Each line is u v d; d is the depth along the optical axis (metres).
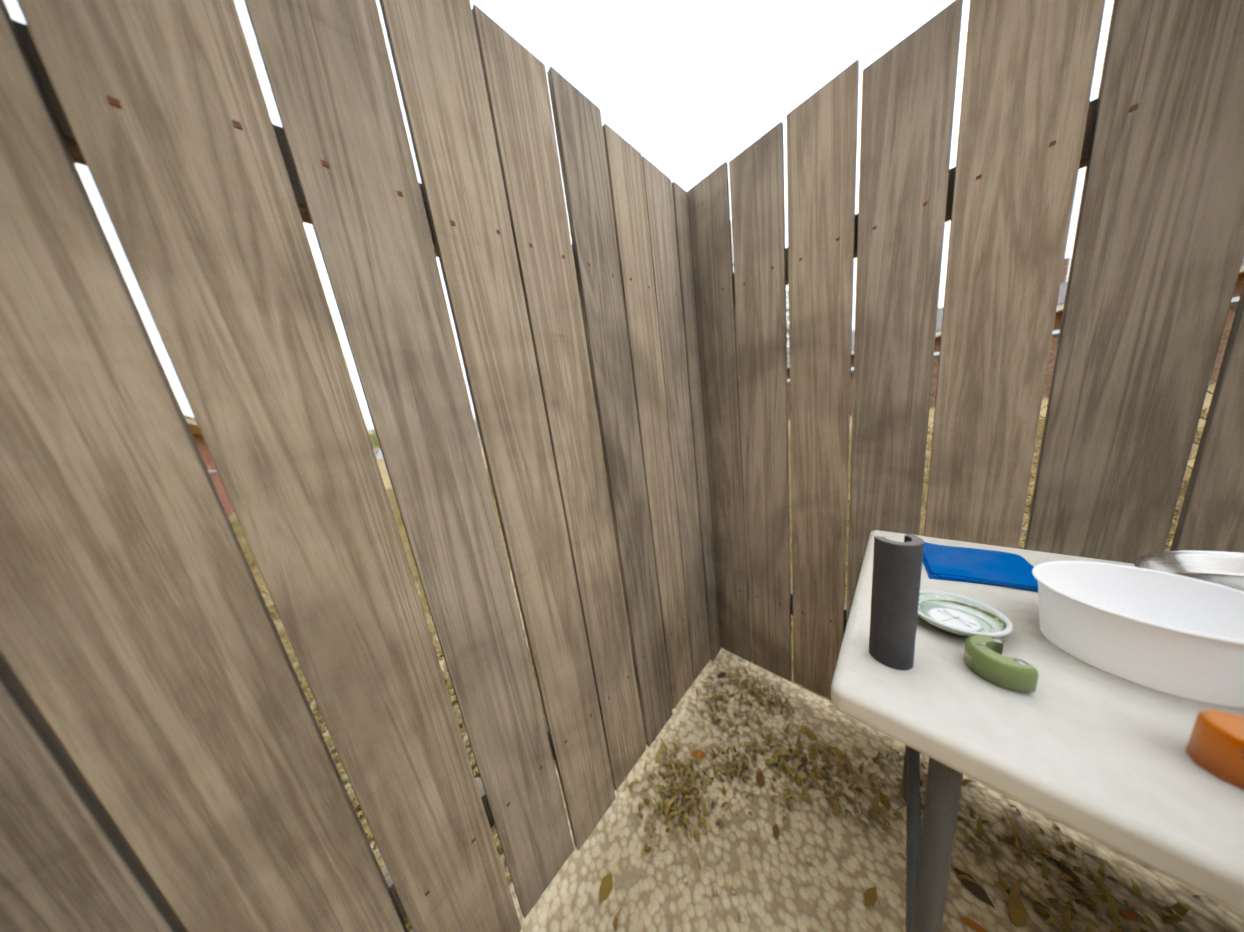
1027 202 0.513
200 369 0.301
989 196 0.538
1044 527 0.584
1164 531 0.497
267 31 0.321
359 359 0.387
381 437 0.407
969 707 0.300
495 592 0.534
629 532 0.792
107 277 0.265
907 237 0.619
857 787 0.778
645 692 0.879
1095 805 0.225
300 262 0.347
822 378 0.779
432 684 0.469
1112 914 0.550
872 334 0.692
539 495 0.587
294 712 0.361
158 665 0.292
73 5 0.248
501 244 0.510
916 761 0.676
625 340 0.745
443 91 0.438
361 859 0.415
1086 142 0.474
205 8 0.293
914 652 0.347
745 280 0.857
